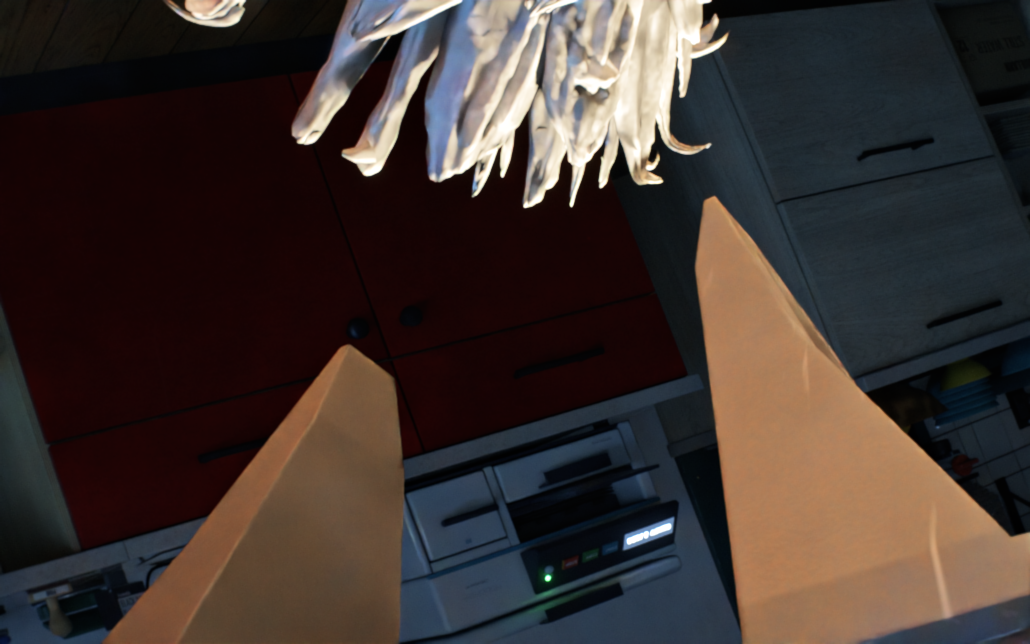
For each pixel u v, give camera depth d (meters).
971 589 0.104
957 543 0.107
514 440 2.323
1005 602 0.102
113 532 1.989
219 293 2.173
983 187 3.021
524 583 2.387
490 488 2.413
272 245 2.239
